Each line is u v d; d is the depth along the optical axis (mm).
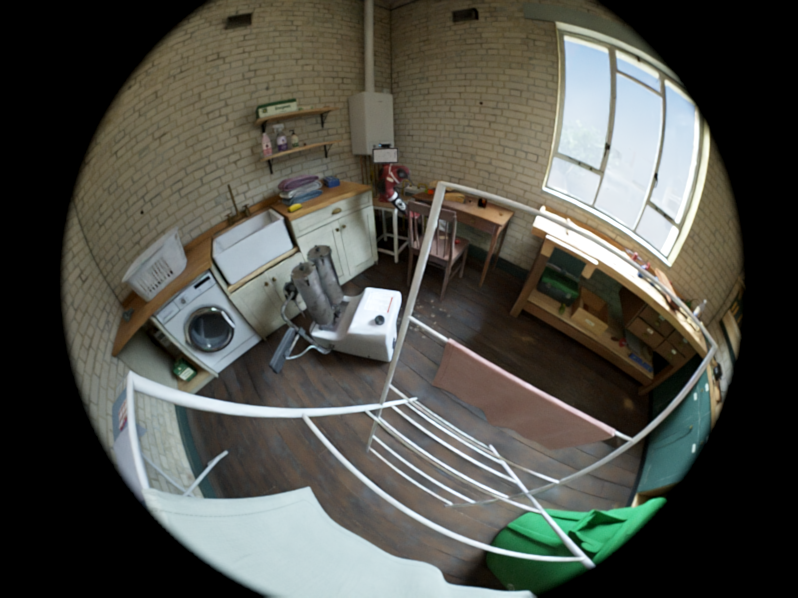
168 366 831
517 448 817
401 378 1270
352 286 1964
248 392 1070
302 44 683
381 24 879
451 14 590
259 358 1308
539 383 1138
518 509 475
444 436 956
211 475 437
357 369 1317
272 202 1473
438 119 1620
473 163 1700
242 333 1248
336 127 1547
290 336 1014
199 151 714
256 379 1165
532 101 935
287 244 1311
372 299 1343
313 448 861
